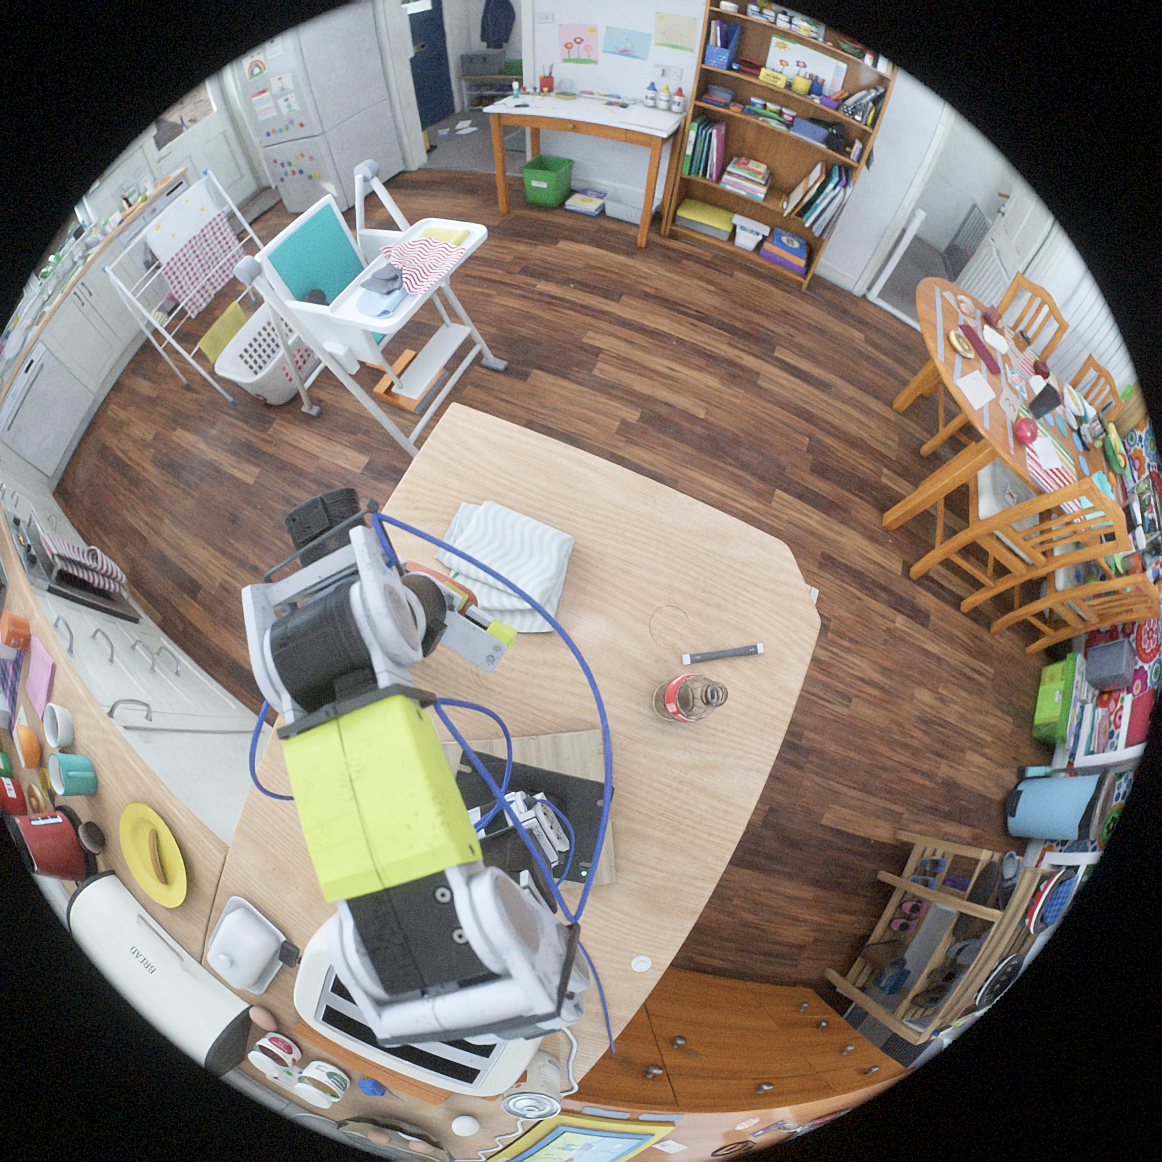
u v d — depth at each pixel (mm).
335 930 138
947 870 1196
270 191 2416
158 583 1522
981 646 1462
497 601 582
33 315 1033
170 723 810
